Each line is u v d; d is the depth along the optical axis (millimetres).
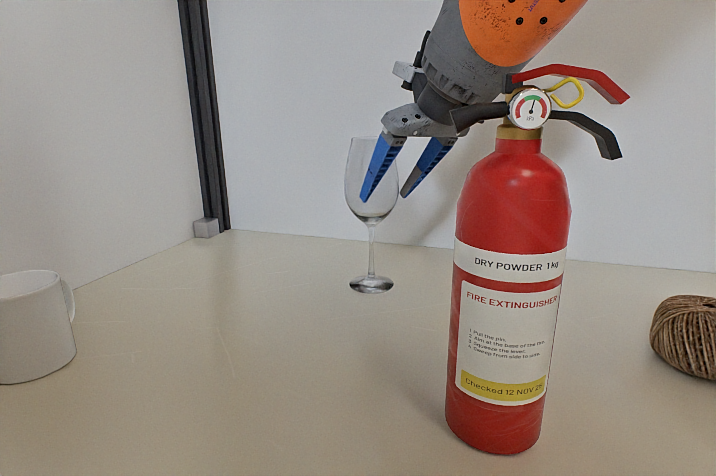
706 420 383
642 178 701
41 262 618
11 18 555
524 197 285
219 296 641
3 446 363
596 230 745
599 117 695
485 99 461
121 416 396
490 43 406
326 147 856
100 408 407
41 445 363
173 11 817
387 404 408
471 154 774
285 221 936
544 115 278
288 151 885
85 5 649
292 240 899
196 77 867
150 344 514
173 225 865
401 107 496
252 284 682
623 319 561
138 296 644
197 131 893
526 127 281
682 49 636
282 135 879
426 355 486
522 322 308
